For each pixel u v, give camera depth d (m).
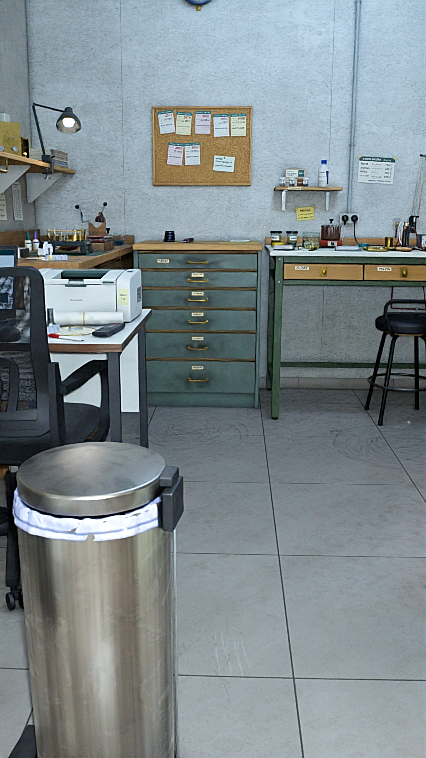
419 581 2.004
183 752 1.356
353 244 3.968
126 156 3.917
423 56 3.717
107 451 1.191
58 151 3.642
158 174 3.924
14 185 3.622
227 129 3.844
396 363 4.118
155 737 1.176
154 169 3.913
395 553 2.172
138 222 4.009
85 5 3.718
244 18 3.706
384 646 1.699
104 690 1.094
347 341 4.139
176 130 3.855
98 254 2.976
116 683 1.097
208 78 3.793
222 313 3.655
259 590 1.958
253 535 2.295
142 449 1.211
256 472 2.854
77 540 1.022
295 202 3.945
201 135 3.860
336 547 2.213
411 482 2.750
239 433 3.358
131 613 1.080
